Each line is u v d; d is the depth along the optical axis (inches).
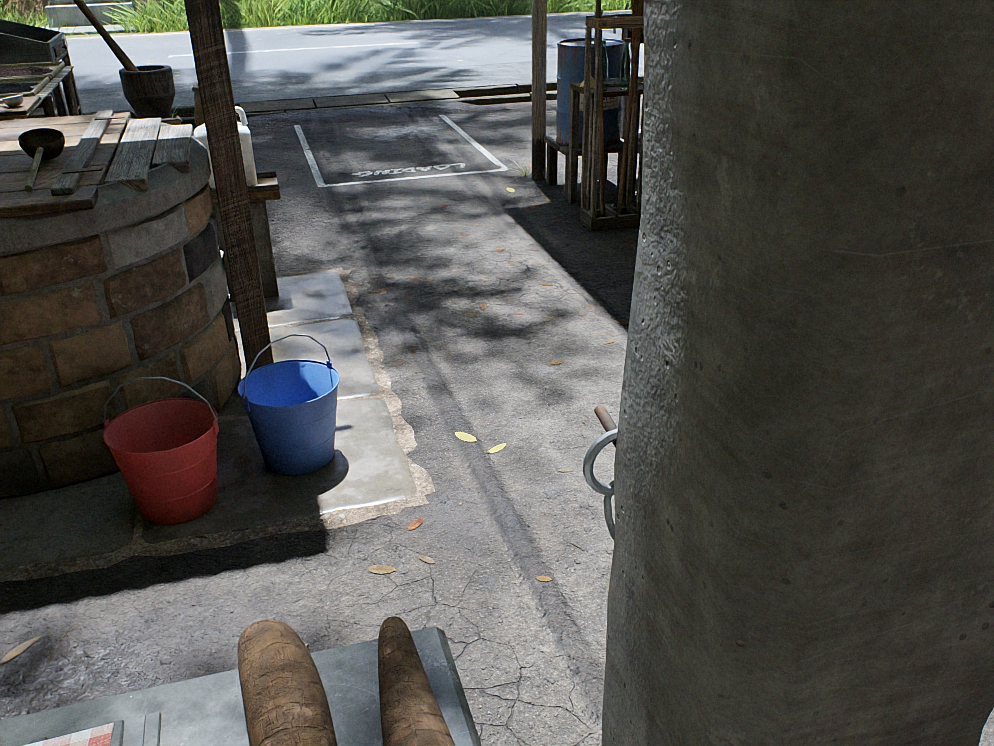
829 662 10.91
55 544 84.14
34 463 90.31
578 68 173.27
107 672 69.95
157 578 79.86
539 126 190.67
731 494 10.34
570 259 151.55
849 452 9.20
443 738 24.65
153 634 73.59
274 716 24.86
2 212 79.18
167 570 80.81
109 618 75.38
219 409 105.93
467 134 239.43
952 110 7.71
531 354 119.13
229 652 71.63
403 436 100.79
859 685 11.29
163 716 27.69
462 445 98.98
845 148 7.94
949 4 7.27
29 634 73.85
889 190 7.88
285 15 491.85
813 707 11.24
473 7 476.82
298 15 487.21
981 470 10.02
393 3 492.69
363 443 99.31
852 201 8.09
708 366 10.38
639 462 12.82
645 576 13.35
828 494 9.45
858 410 8.99
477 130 243.66
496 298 136.73
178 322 96.07
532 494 90.39
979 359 9.17
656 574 12.87
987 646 11.59
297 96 279.80
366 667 29.35
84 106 271.01
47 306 84.33
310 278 145.12
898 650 11.22
